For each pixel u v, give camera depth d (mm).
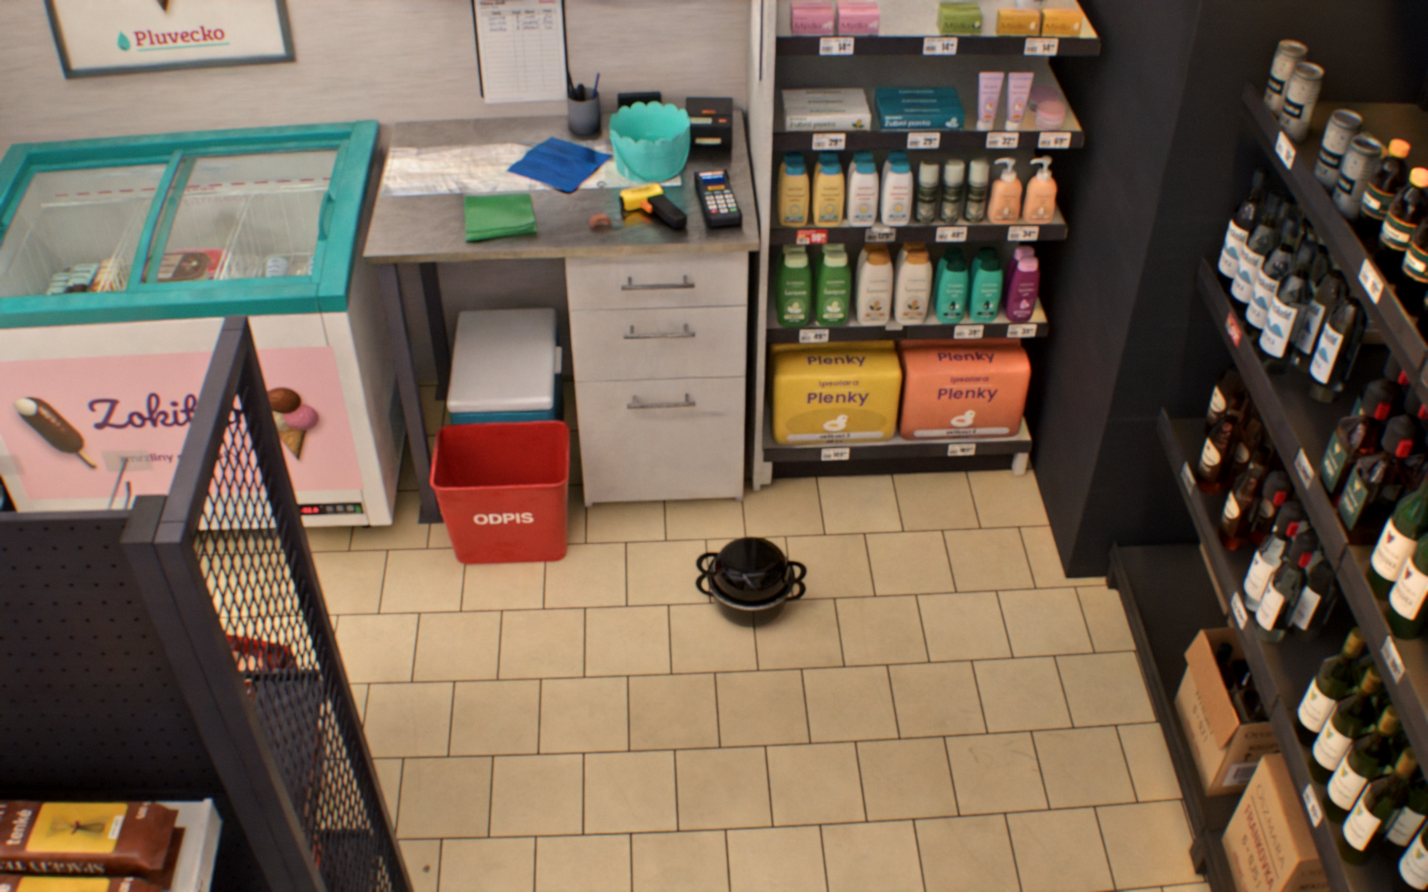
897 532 3749
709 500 3830
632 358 3443
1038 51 3045
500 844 3046
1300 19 2562
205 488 1248
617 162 3366
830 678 3394
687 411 3571
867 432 3761
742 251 3248
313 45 3420
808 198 3318
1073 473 3524
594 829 3079
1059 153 3520
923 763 3214
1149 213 2889
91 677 1341
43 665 1326
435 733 3260
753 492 3854
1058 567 3660
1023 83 3139
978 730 3282
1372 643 2218
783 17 3099
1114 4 3021
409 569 3634
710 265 3269
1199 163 2780
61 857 1300
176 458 3411
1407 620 2173
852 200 3323
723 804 3131
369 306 3402
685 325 3374
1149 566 3474
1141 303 3021
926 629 3507
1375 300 2168
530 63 3496
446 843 3044
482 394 3612
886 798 3145
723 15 3445
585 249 3169
